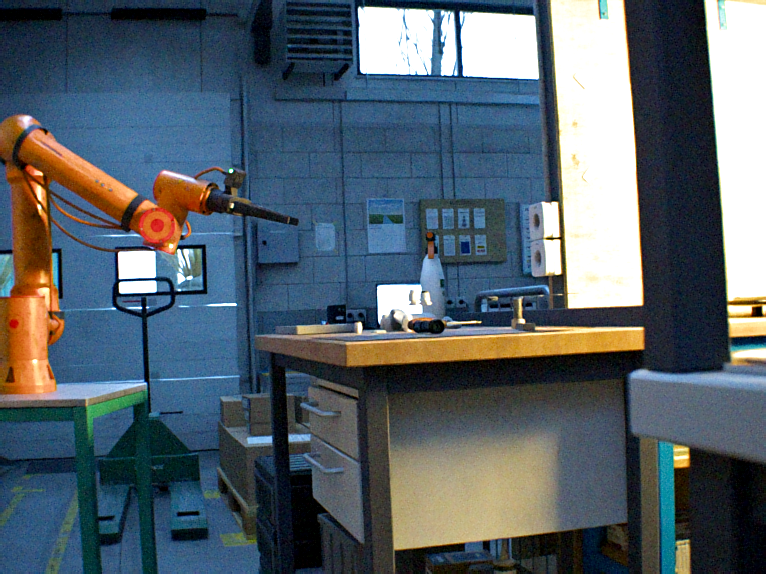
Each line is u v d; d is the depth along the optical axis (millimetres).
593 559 2077
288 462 2652
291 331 2456
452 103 7509
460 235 7439
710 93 548
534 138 7679
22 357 1997
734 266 2270
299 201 7169
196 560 3677
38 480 5684
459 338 1577
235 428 4741
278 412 2650
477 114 7560
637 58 563
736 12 2304
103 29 6834
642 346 1663
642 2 553
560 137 2162
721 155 2272
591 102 2185
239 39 7093
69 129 6696
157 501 4949
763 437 448
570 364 1658
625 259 2193
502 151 7603
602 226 2180
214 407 6896
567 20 2179
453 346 1573
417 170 7415
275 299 7097
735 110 2289
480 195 7541
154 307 6799
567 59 2174
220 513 4601
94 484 1840
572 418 1710
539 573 2586
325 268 7202
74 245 6680
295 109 7186
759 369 500
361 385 1577
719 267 545
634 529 1699
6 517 4546
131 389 2128
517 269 7599
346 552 2368
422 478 1635
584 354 1667
